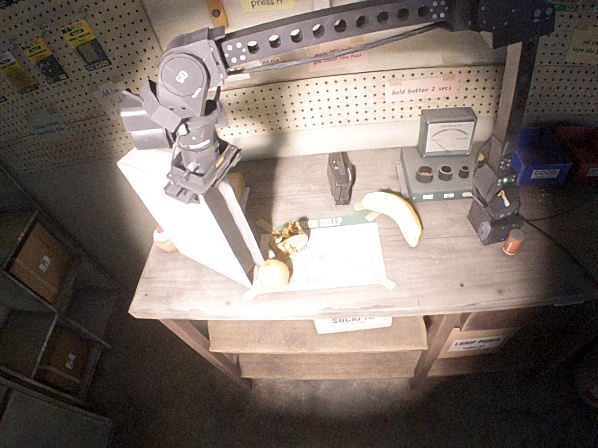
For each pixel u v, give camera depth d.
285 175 1.015
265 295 0.763
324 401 1.403
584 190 0.787
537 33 0.372
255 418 1.399
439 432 1.232
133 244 1.534
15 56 0.786
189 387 1.533
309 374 1.319
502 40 0.379
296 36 0.399
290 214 0.909
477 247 0.744
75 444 1.113
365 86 0.862
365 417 1.330
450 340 1.105
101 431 1.271
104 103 0.923
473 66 0.781
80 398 1.455
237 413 1.424
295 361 1.364
